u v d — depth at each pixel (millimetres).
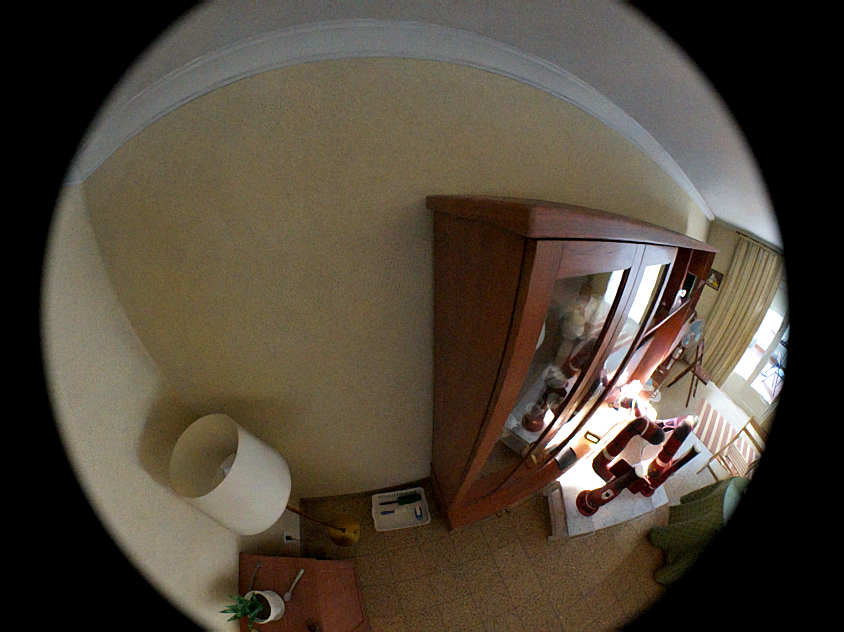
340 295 596
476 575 853
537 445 651
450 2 163
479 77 369
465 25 230
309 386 731
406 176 482
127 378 340
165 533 219
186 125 239
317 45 240
